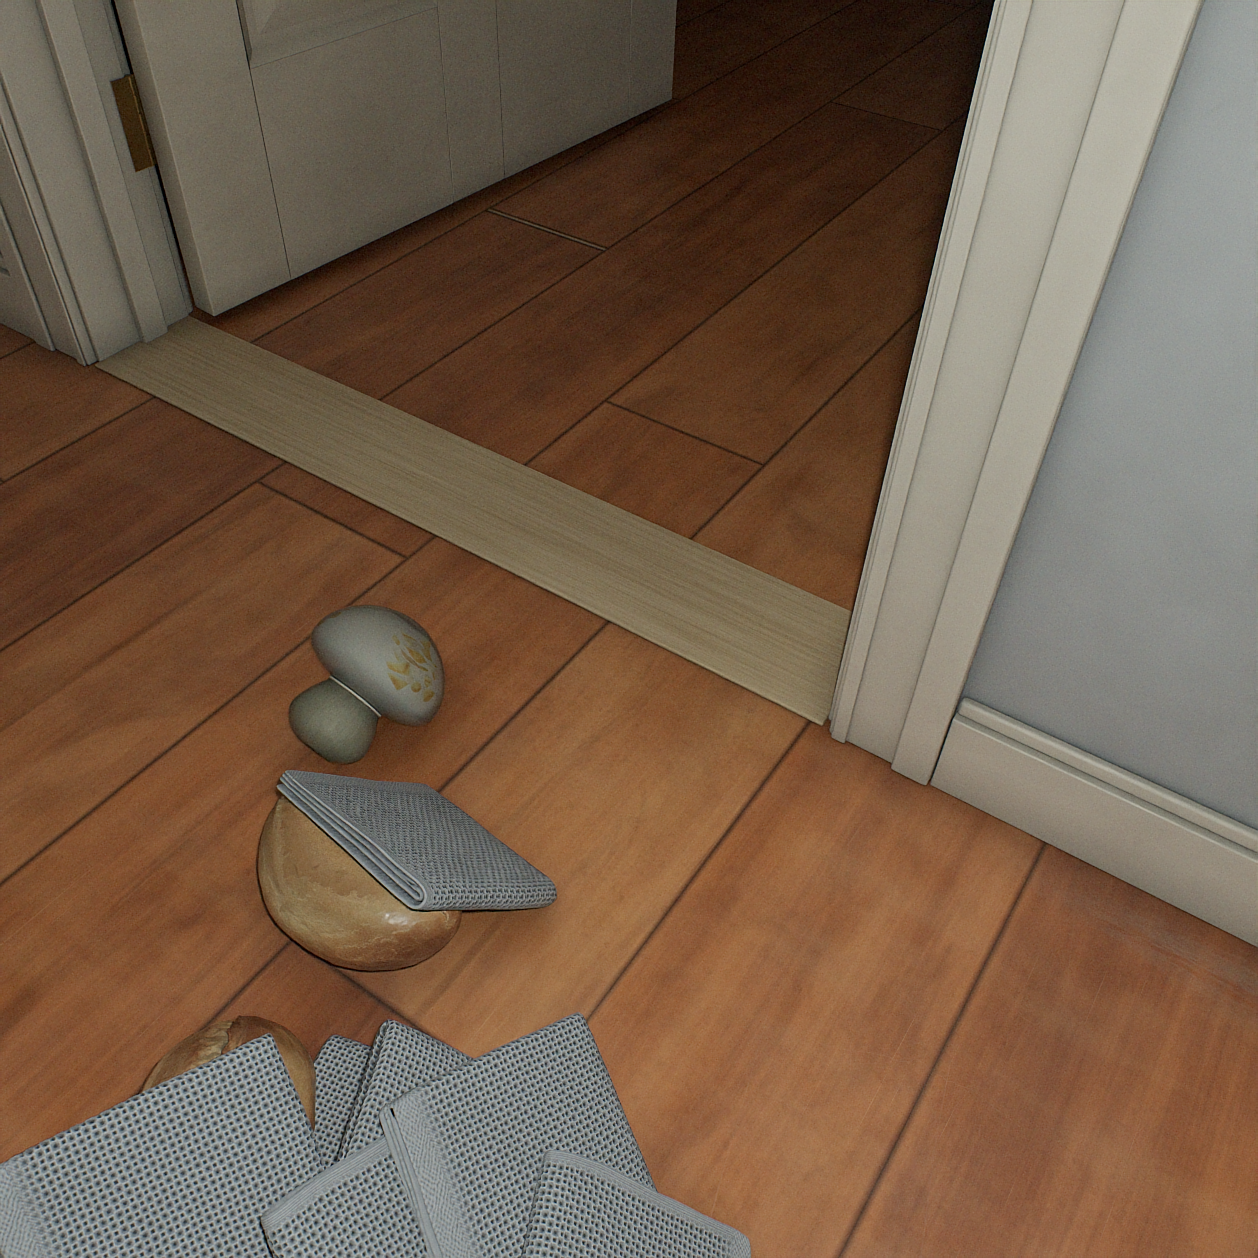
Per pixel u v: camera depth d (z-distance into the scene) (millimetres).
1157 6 485
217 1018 715
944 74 1922
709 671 935
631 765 865
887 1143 670
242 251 1281
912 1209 644
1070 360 598
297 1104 566
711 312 1346
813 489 1110
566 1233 553
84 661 928
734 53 1972
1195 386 586
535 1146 585
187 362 1238
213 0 1121
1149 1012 732
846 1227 637
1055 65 525
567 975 741
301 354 1262
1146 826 759
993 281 602
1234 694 679
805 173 1629
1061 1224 640
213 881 785
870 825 830
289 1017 717
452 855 715
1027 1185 655
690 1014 724
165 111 1134
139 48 1096
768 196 1572
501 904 712
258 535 1044
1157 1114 685
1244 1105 690
